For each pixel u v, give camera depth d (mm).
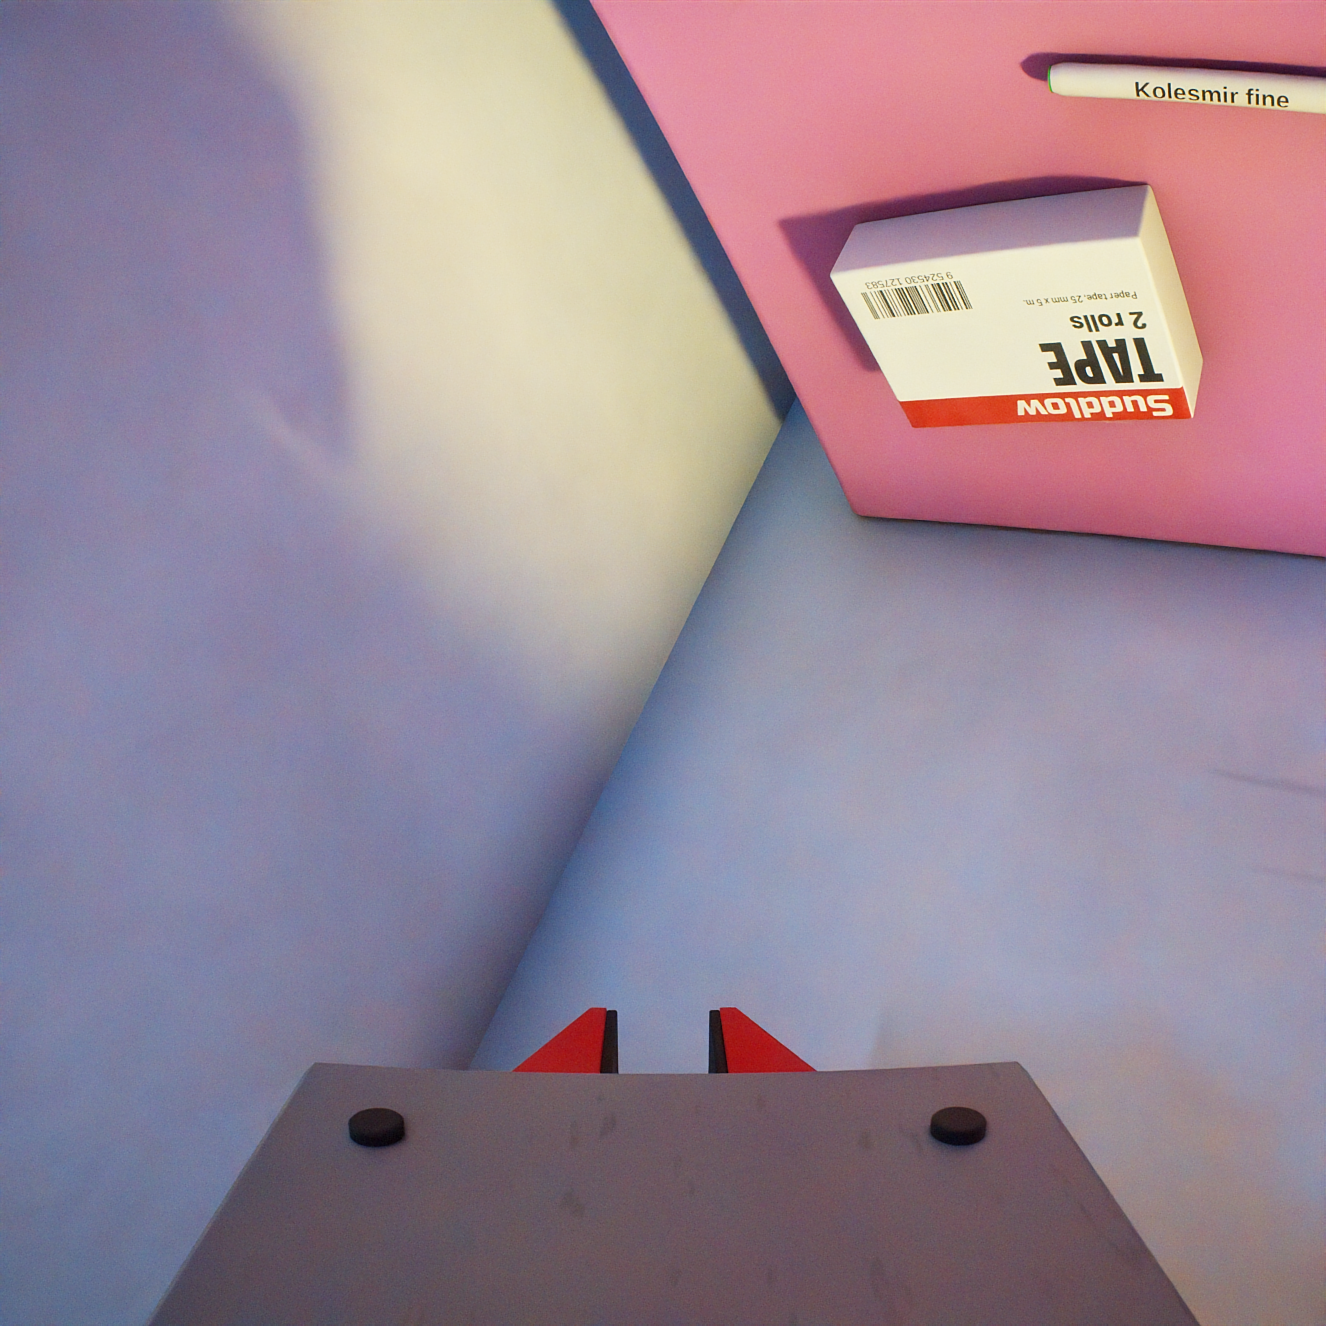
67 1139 275
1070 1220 93
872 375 402
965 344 331
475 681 396
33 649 258
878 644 447
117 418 268
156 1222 302
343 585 342
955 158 302
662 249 449
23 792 259
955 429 408
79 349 255
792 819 419
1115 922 343
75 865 274
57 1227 272
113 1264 288
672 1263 90
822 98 303
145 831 292
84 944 278
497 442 389
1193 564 402
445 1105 118
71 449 258
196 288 281
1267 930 318
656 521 472
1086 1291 82
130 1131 293
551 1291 85
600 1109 118
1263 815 339
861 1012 365
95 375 260
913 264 313
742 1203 99
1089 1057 323
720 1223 96
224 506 301
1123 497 398
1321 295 281
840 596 470
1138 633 397
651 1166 106
